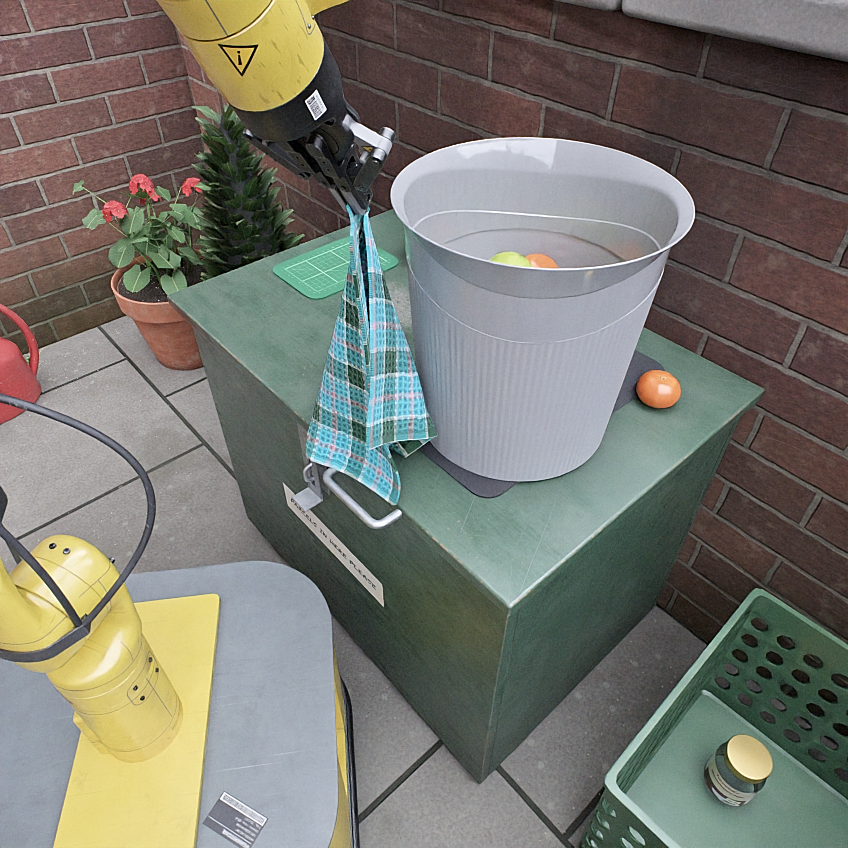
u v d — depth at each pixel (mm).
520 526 697
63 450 1590
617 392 712
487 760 970
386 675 1141
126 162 1779
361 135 462
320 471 908
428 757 1081
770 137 751
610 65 856
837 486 886
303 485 1005
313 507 1018
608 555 826
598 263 765
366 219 578
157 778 772
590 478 747
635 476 750
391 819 1016
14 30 1480
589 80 888
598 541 763
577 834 1002
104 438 508
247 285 1044
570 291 548
